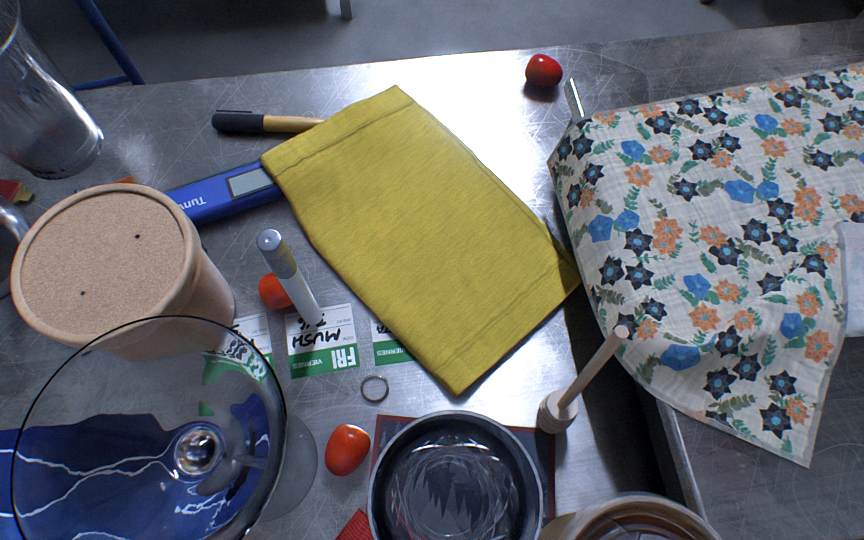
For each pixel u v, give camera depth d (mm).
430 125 487
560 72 499
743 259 370
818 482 317
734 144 407
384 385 404
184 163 472
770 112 420
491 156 485
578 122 412
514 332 416
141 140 480
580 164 406
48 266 319
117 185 338
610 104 419
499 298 426
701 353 324
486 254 440
